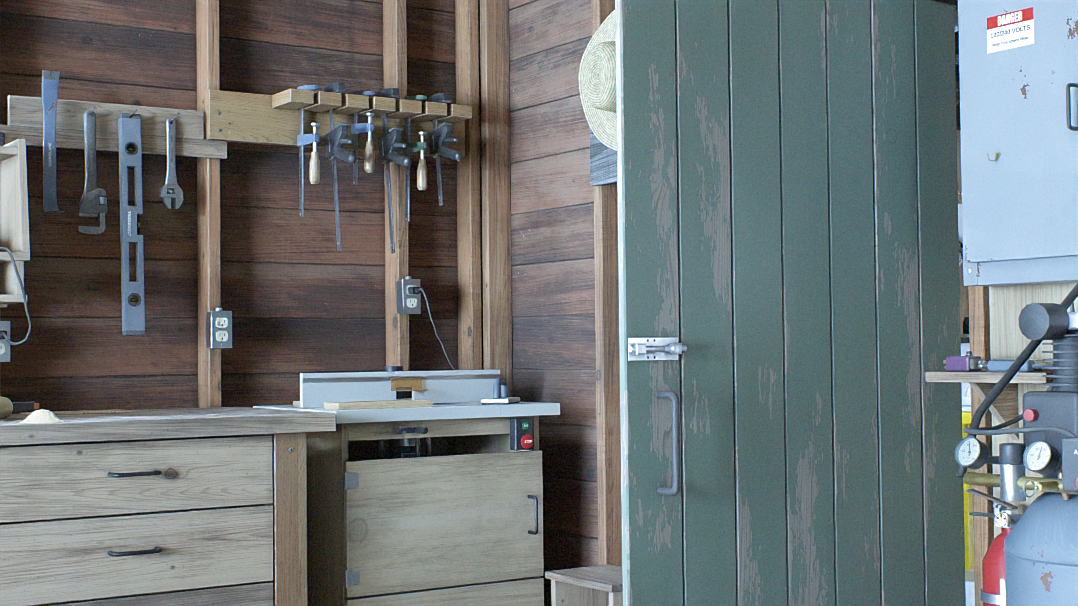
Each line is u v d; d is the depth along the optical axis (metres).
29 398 4.031
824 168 2.894
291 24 4.495
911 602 2.998
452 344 4.776
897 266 3.004
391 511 3.951
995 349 3.035
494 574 4.124
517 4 4.741
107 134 4.063
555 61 4.562
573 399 4.467
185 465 3.557
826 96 2.909
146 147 4.123
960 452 2.515
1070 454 2.318
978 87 2.921
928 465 3.039
